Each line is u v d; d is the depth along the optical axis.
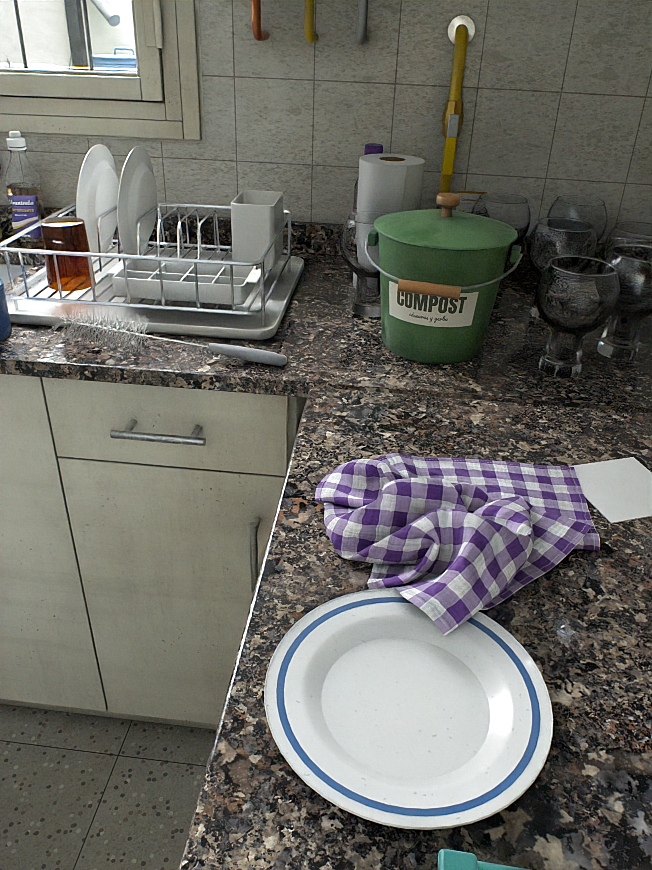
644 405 0.908
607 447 0.775
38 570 1.202
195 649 1.262
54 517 1.136
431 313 0.946
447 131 1.241
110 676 1.327
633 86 1.236
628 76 1.229
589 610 0.558
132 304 1.056
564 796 0.421
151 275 1.089
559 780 0.430
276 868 0.380
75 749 1.421
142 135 1.356
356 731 0.451
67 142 1.387
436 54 1.243
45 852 1.243
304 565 0.593
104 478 1.084
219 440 1.026
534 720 0.448
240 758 0.437
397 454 0.732
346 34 1.241
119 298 1.169
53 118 1.356
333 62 1.267
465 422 0.813
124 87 1.307
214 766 0.431
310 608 0.550
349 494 0.672
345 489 0.679
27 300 1.071
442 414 0.827
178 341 0.978
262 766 0.433
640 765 0.441
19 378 1.007
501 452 0.759
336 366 0.977
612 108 1.257
